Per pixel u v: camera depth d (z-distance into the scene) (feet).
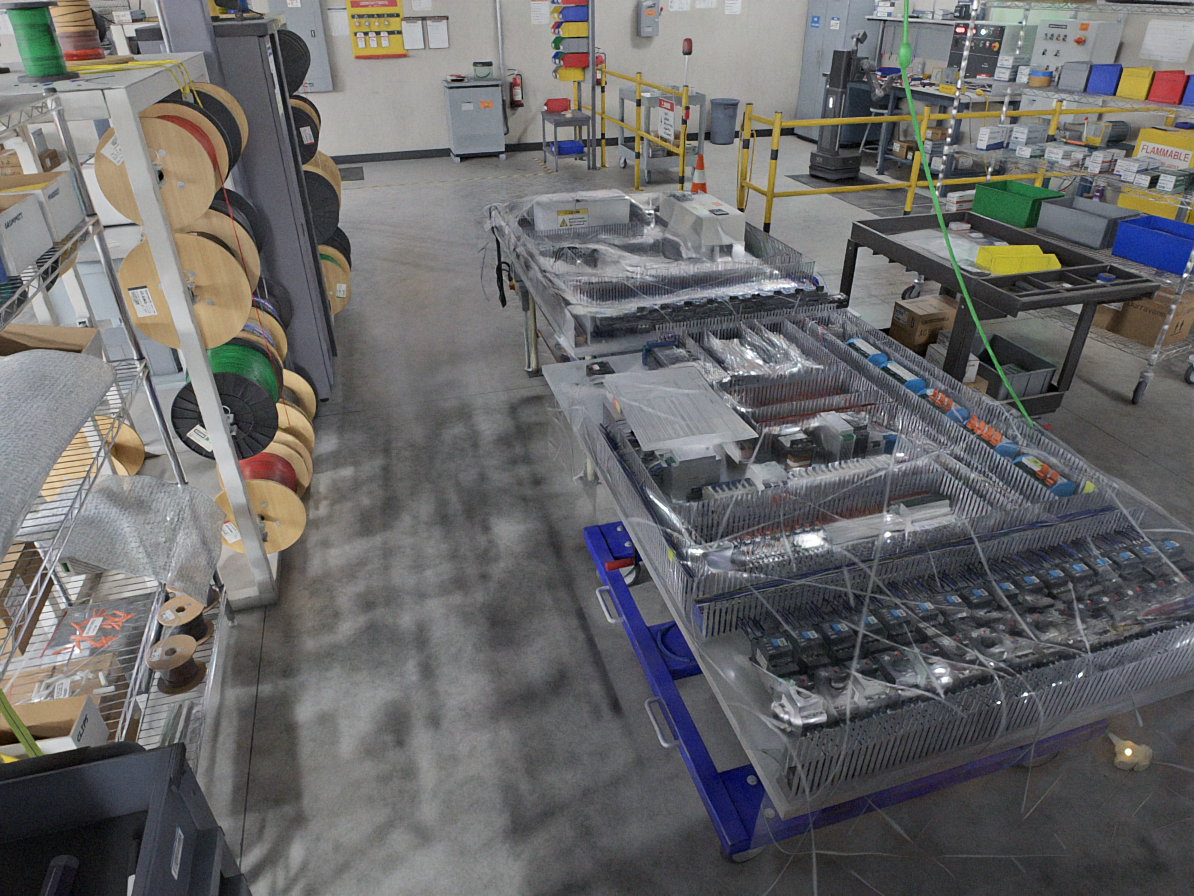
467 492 10.178
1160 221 12.350
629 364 8.345
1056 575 4.916
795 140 32.720
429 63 28.357
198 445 7.729
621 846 5.967
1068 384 10.452
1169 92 11.026
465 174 27.277
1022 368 10.931
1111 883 5.626
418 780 6.483
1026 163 12.972
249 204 8.587
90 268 9.981
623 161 27.675
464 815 6.204
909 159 25.391
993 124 24.471
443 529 9.493
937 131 25.001
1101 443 11.100
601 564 7.750
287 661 7.644
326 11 26.584
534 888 5.687
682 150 20.801
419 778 6.500
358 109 28.458
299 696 7.263
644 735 6.863
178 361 11.410
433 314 15.670
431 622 8.108
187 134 6.342
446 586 8.593
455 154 29.085
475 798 6.336
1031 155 13.302
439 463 10.799
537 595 8.456
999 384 10.323
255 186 10.478
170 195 6.535
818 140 30.013
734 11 30.482
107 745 3.407
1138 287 8.879
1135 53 19.482
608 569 6.984
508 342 14.406
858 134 28.505
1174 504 9.777
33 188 5.349
